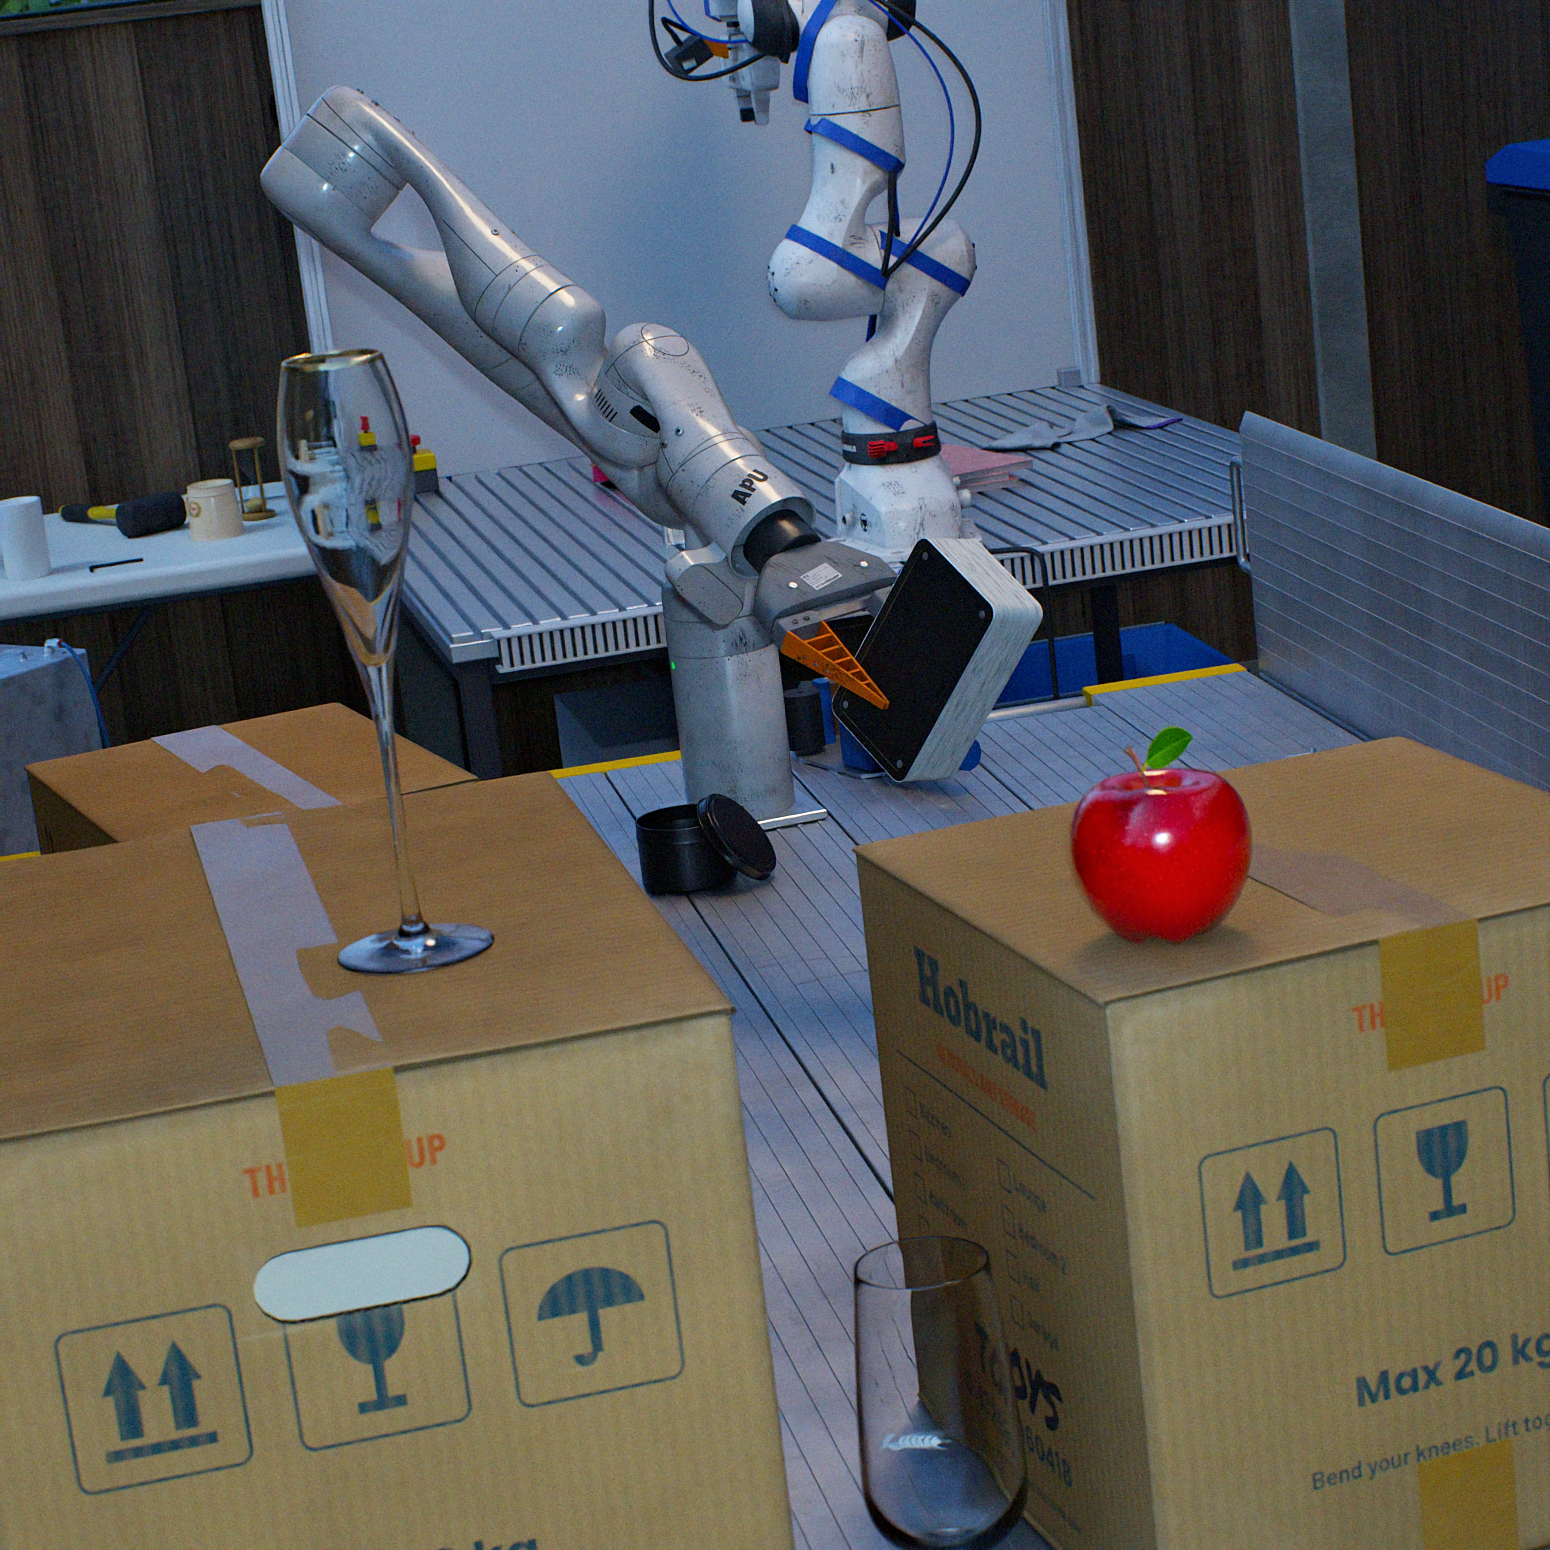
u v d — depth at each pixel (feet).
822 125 14.182
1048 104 17.893
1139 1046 5.015
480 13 17.164
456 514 16.747
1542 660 8.812
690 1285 4.952
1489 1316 5.292
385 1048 4.866
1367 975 5.112
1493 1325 5.298
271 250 20.025
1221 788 5.143
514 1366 4.919
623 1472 4.988
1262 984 5.060
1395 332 21.394
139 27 19.637
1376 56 21.003
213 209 19.924
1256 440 10.759
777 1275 6.812
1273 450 10.602
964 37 17.724
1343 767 6.030
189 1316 4.798
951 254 14.360
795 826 9.936
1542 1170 5.275
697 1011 4.880
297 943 5.409
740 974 8.713
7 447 19.987
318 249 17.129
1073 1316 5.328
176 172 19.843
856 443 14.492
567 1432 4.956
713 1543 5.042
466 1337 4.894
